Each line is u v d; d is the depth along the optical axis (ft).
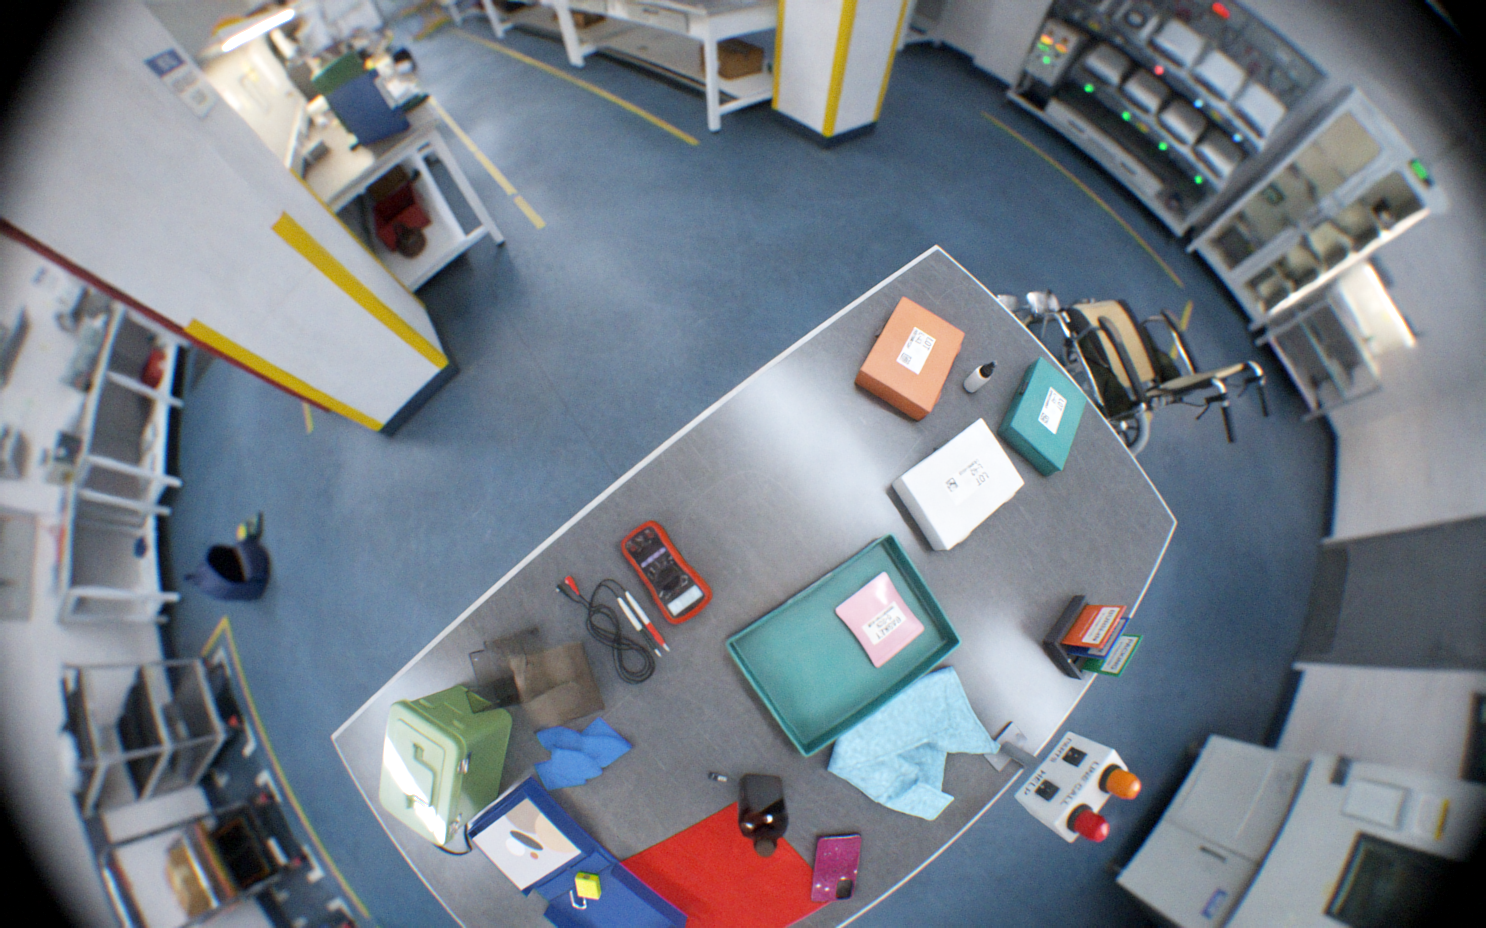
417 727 1.274
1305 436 5.560
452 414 5.231
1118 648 1.618
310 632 4.138
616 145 7.009
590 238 6.159
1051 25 5.469
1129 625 4.442
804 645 1.930
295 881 2.531
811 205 6.418
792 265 5.985
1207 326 6.278
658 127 7.201
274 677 3.804
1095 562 2.048
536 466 5.034
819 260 6.030
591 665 1.885
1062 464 2.058
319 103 4.120
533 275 5.942
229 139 1.296
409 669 1.799
